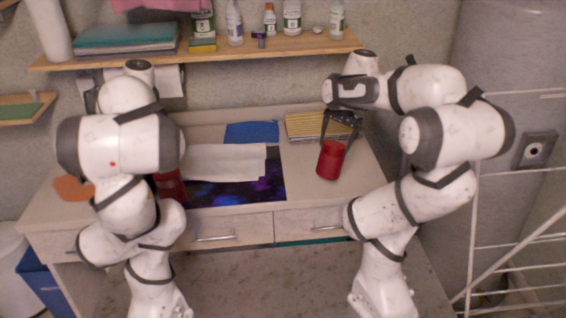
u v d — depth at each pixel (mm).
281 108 1789
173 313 1075
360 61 1078
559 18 1160
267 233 1451
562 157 1705
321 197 1361
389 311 1058
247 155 1566
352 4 1593
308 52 1430
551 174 1778
